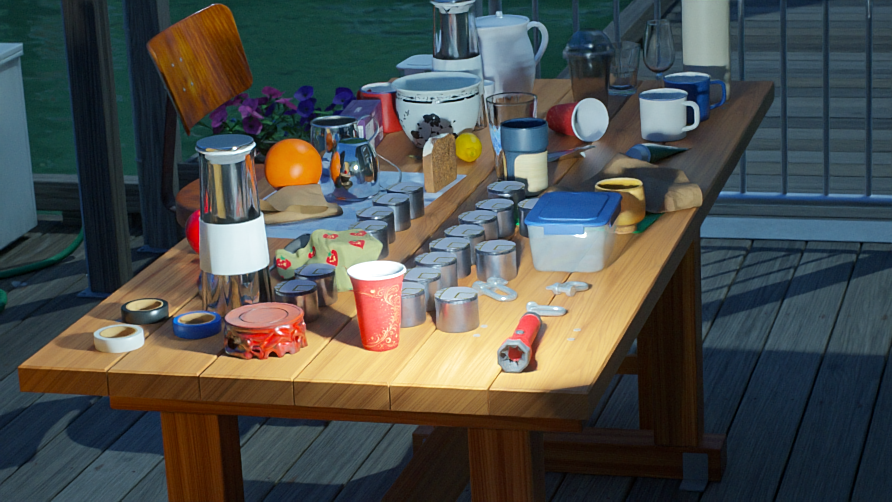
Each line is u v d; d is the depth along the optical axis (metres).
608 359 3.062
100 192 5.919
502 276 3.397
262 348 3.120
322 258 3.478
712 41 4.397
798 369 5.195
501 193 3.701
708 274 5.911
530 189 3.825
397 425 4.986
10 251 6.443
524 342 3.023
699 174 3.934
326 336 3.205
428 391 2.998
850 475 4.591
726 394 5.066
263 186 4.005
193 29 5.227
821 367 5.206
